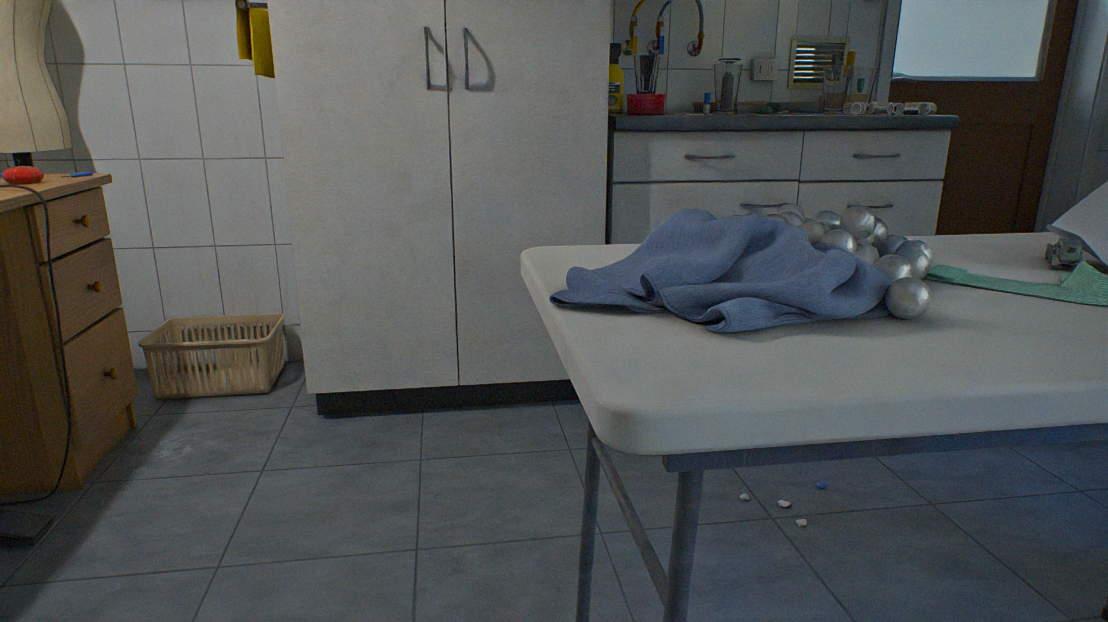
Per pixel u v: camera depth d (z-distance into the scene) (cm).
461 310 215.2
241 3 187.1
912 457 199.8
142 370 261.3
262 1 235.5
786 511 173.6
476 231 209.2
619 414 52.9
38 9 202.5
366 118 195.9
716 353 63.3
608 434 54.0
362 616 138.2
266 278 260.6
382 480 187.0
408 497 179.1
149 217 248.8
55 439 177.6
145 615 138.3
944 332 69.2
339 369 214.5
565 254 102.6
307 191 198.9
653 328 70.1
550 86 200.9
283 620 137.1
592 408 56.3
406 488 183.2
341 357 213.6
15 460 177.5
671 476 189.5
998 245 109.8
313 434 212.2
